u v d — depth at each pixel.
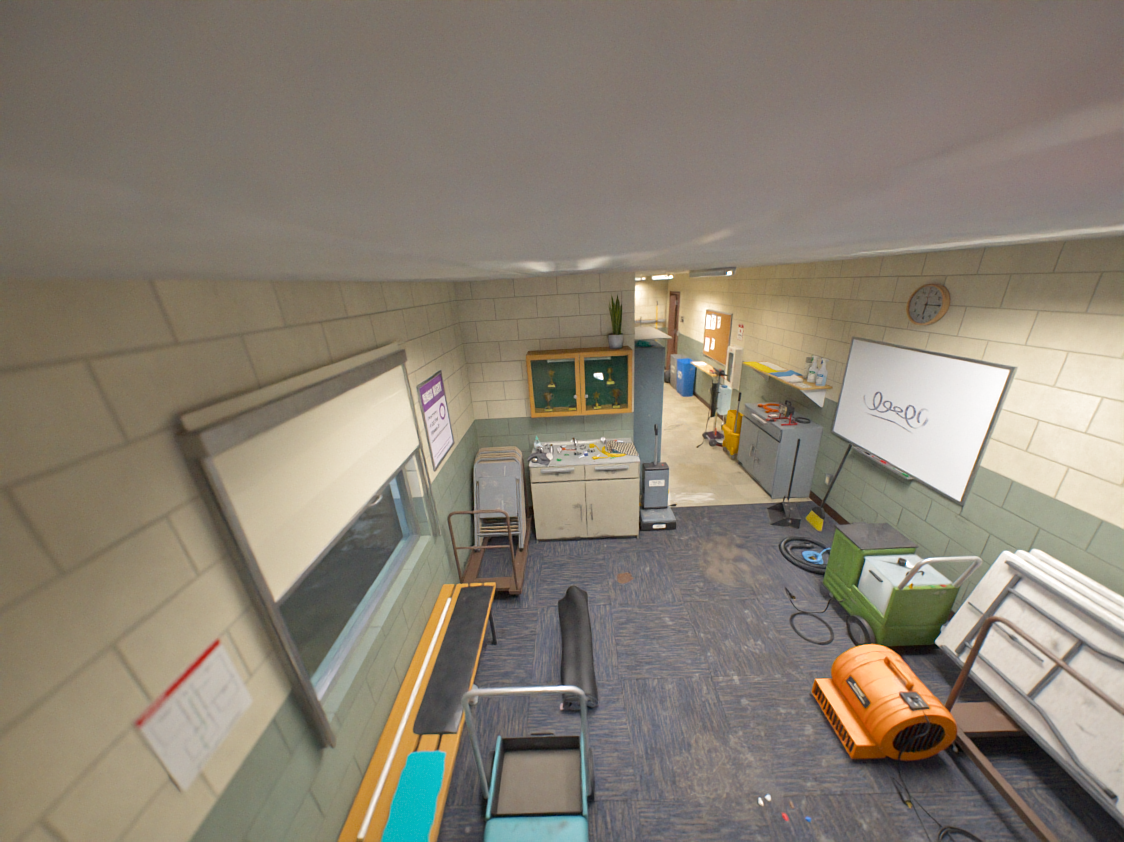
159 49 0.106
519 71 0.127
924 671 2.394
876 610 2.436
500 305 3.470
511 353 3.631
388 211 0.331
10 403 0.684
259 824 1.149
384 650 1.914
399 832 1.482
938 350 2.697
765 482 4.376
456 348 3.382
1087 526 1.953
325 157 0.194
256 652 1.169
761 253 1.488
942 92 0.161
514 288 3.416
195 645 0.987
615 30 0.109
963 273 2.500
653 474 3.824
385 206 0.311
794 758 2.005
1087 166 0.315
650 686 2.401
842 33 0.116
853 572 2.630
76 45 0.102
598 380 3.703
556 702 2.340
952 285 2.576
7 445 0.678
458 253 0.755
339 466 1.566
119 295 0.859
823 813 1.797
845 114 0.178
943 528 2.726
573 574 3.359
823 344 3.917
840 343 3.670
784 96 0.156
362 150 0.188
